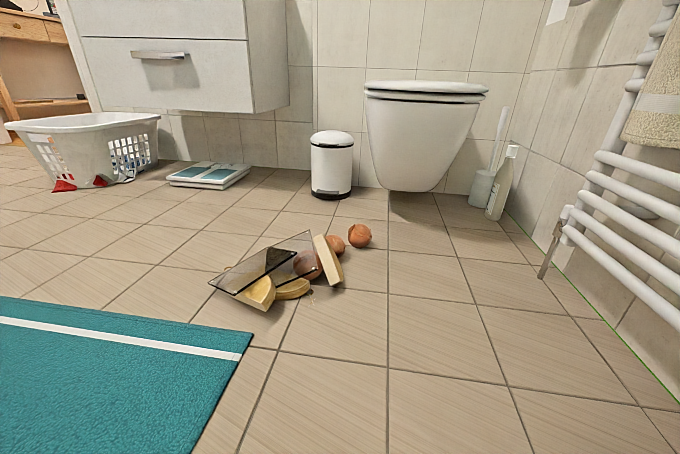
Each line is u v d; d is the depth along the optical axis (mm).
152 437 398
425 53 1107
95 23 1004
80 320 579
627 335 579
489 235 981
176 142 1641
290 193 1273
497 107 1152
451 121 753
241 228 967
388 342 569
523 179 1056
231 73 1011
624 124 538
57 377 470
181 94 1070
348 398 463
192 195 1214
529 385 494
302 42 1326
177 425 412
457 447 406
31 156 1666
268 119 1506
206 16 944
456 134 792
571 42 853
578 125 786
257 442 404
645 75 502
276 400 457
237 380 484
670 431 435
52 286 678
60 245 837
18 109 2278
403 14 1063
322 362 520
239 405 448
